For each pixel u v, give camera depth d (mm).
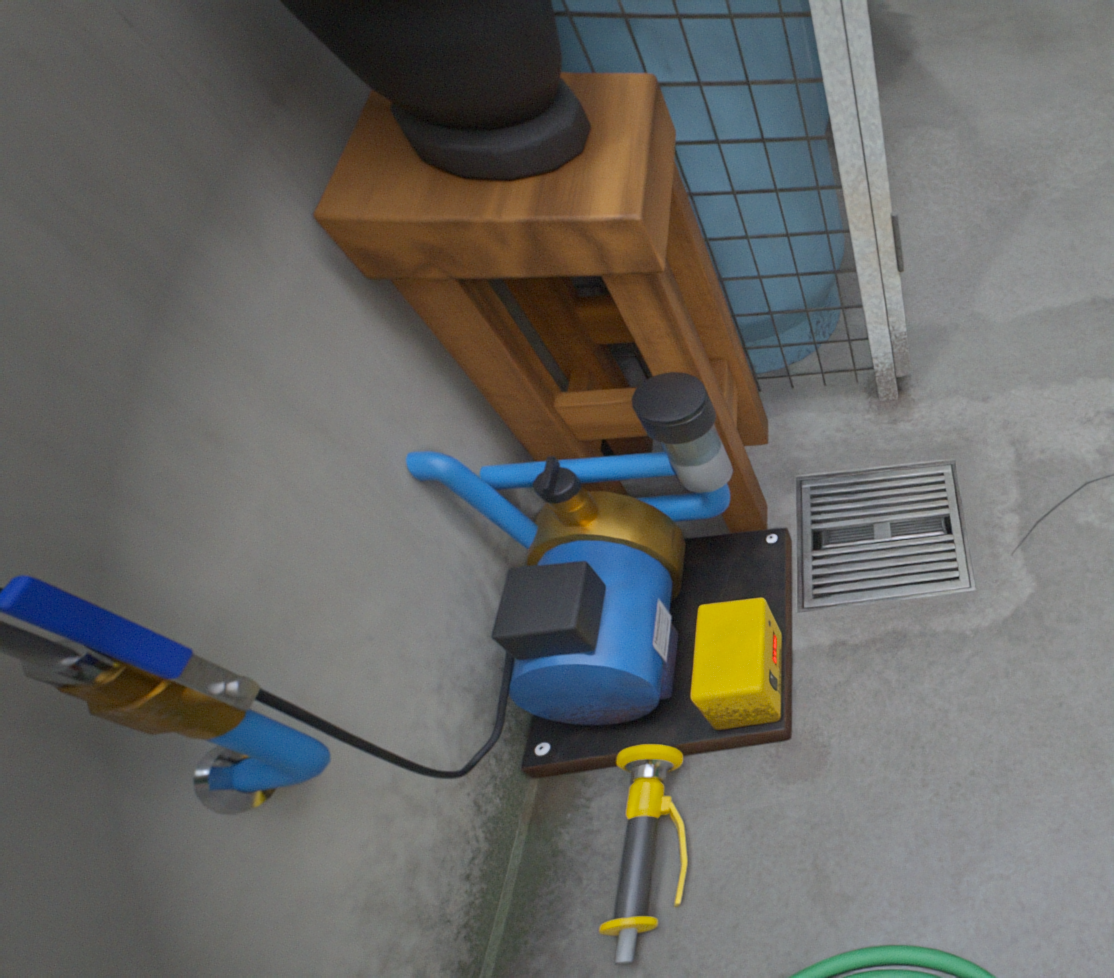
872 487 1053
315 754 509
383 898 622
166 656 412
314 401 623
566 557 766
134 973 467
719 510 880
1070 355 1201
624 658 729
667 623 811
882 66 1708
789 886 758
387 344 712
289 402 602
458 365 806
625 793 813
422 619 695
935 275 1317
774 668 819
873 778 818
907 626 922
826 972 702
